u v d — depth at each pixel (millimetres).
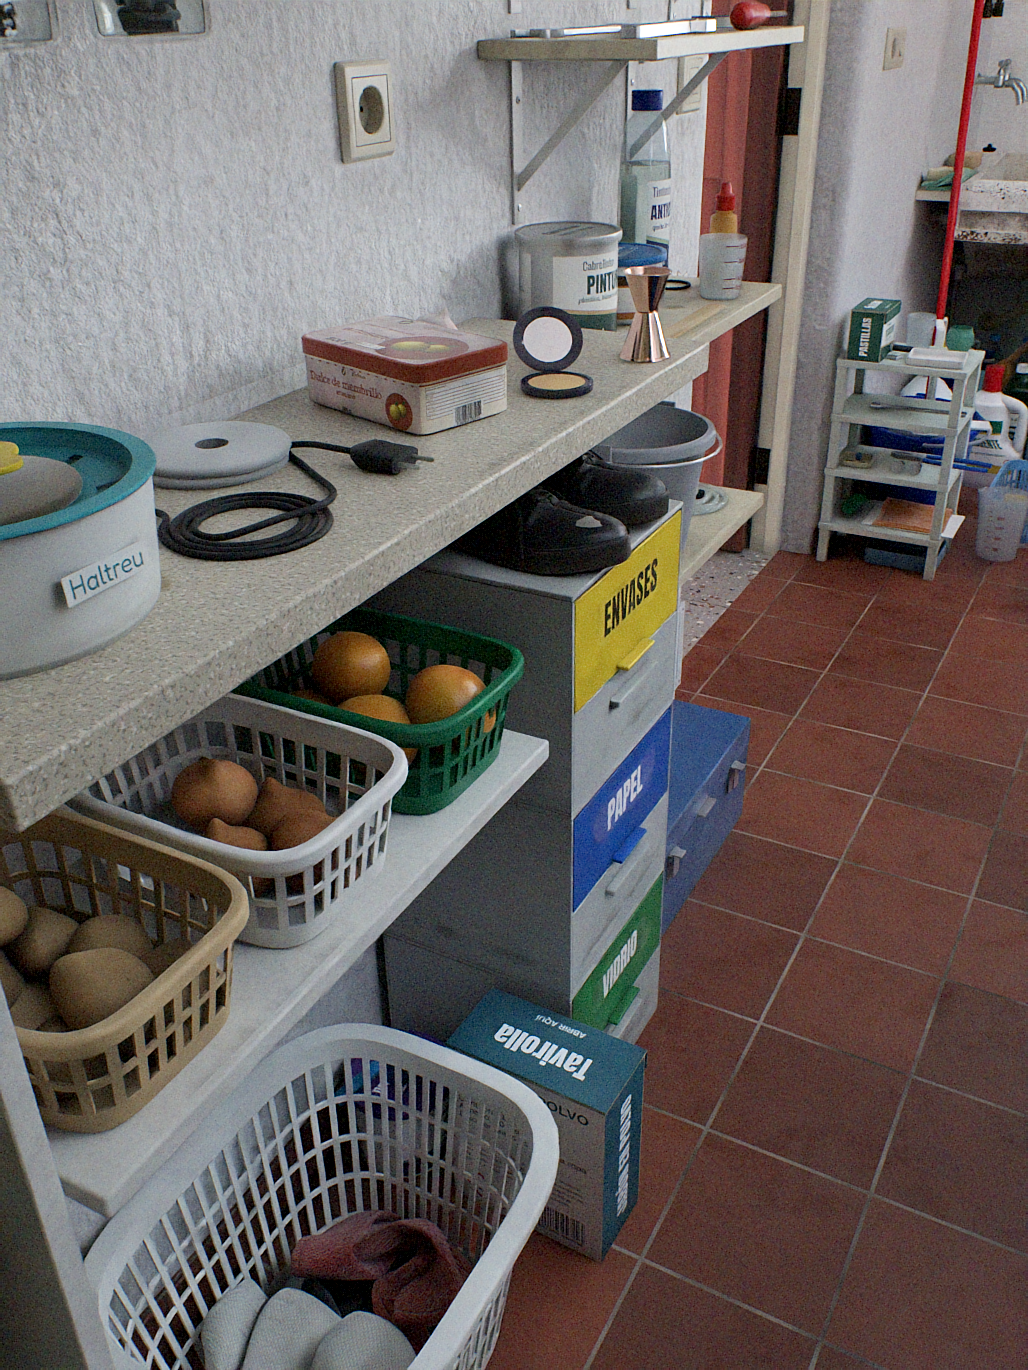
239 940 908
